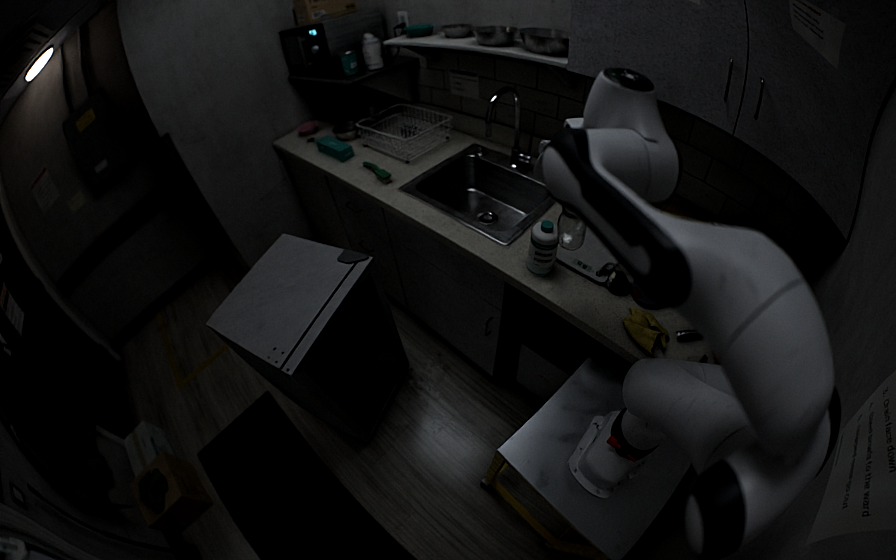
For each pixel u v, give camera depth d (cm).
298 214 223.5
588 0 52.0
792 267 14.3
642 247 24.2
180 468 132.6
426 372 175.8
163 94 117.1
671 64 49.1
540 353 125.2
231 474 145.4
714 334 19.7
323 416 142.2
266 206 201.6
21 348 70.3
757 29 21.9
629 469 58.5
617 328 78.4
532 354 133.3
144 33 86.6
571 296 86.6
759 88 33.8
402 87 152.5
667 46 46.7
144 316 221.5
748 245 17.4
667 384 40.5
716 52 37.7
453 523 126.0
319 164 149.9
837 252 31.8
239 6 115.9
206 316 219.3
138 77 100.4
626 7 46.8
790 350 12.2
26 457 33.4
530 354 134.6
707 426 30.5
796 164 35.0
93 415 113.2
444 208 115.6
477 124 143.8
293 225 225.2
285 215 216.0
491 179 138.3
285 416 165.9
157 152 174.1
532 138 114.9
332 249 118.1
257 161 180.3
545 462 70.2
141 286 209.8
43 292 120.0
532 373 145.4
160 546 98.9
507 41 90.3
